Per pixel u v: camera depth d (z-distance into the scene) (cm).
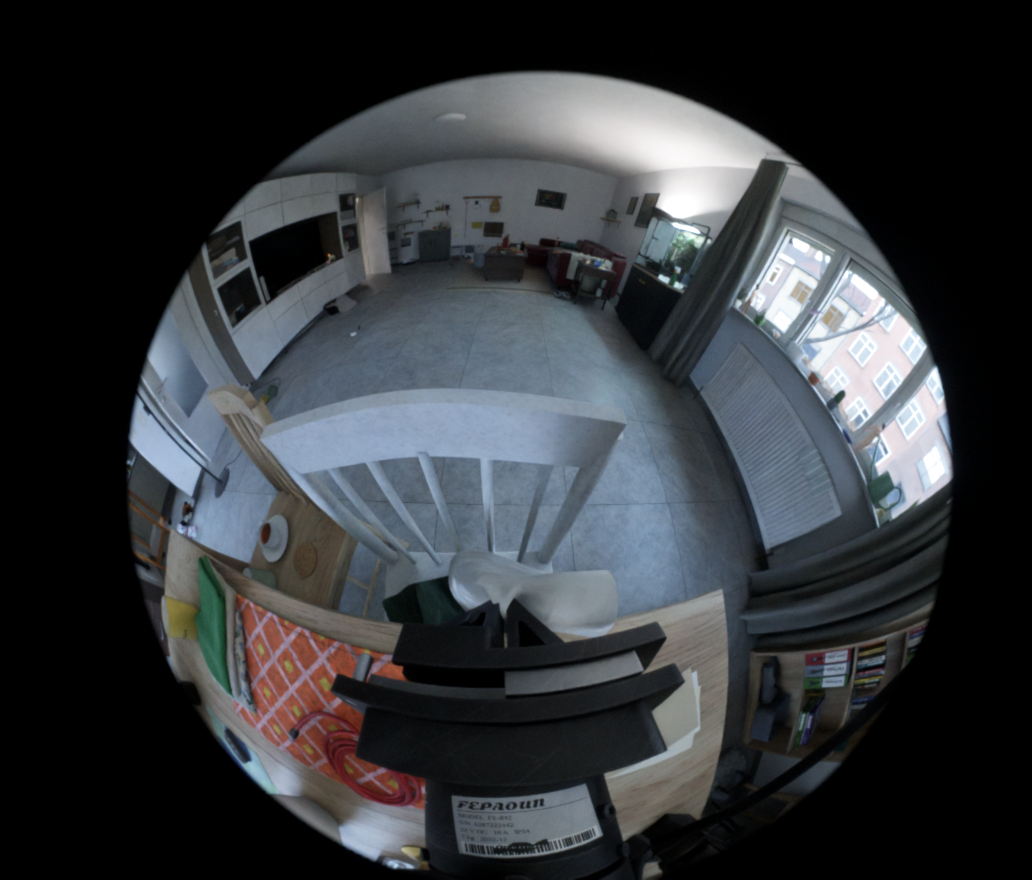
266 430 12.6
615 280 241.3
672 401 170.3
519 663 5.4
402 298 207.5
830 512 58.5
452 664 5.1
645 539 109.7
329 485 94.1
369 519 30.4
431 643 5.7
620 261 214.0
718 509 127.0
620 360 184.6
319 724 8.6
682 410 167.5
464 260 331.1
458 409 17.4
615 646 5.8
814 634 45.1
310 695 10.5
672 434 150.0
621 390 162.0
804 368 74.8
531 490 112.4
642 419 150.6
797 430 81.0
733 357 123.0
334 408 15.0
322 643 14.8
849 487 49.3
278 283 83.0
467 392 17.5
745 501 133.3
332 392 122.7
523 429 19.7
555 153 107.6
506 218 275.4
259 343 91.2
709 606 24.6
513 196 226.4
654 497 122.2
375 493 97.9
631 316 203.7
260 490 79.6
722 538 117.3
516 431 19.9
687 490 129.0
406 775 8.7
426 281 245.0
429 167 118.3
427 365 144.8
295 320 132.8
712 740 13.6
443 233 267.1
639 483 124.8
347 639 16.5
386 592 43.5
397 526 93.3
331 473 21.4
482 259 282.5
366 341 155.3
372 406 15.6
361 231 184.0
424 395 16.8
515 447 22.0
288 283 99.1
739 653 82.6
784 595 72.2
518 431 19.9
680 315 144.9
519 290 240.8
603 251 225.9
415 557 48.8
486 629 6.5
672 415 160.8
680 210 109.0
